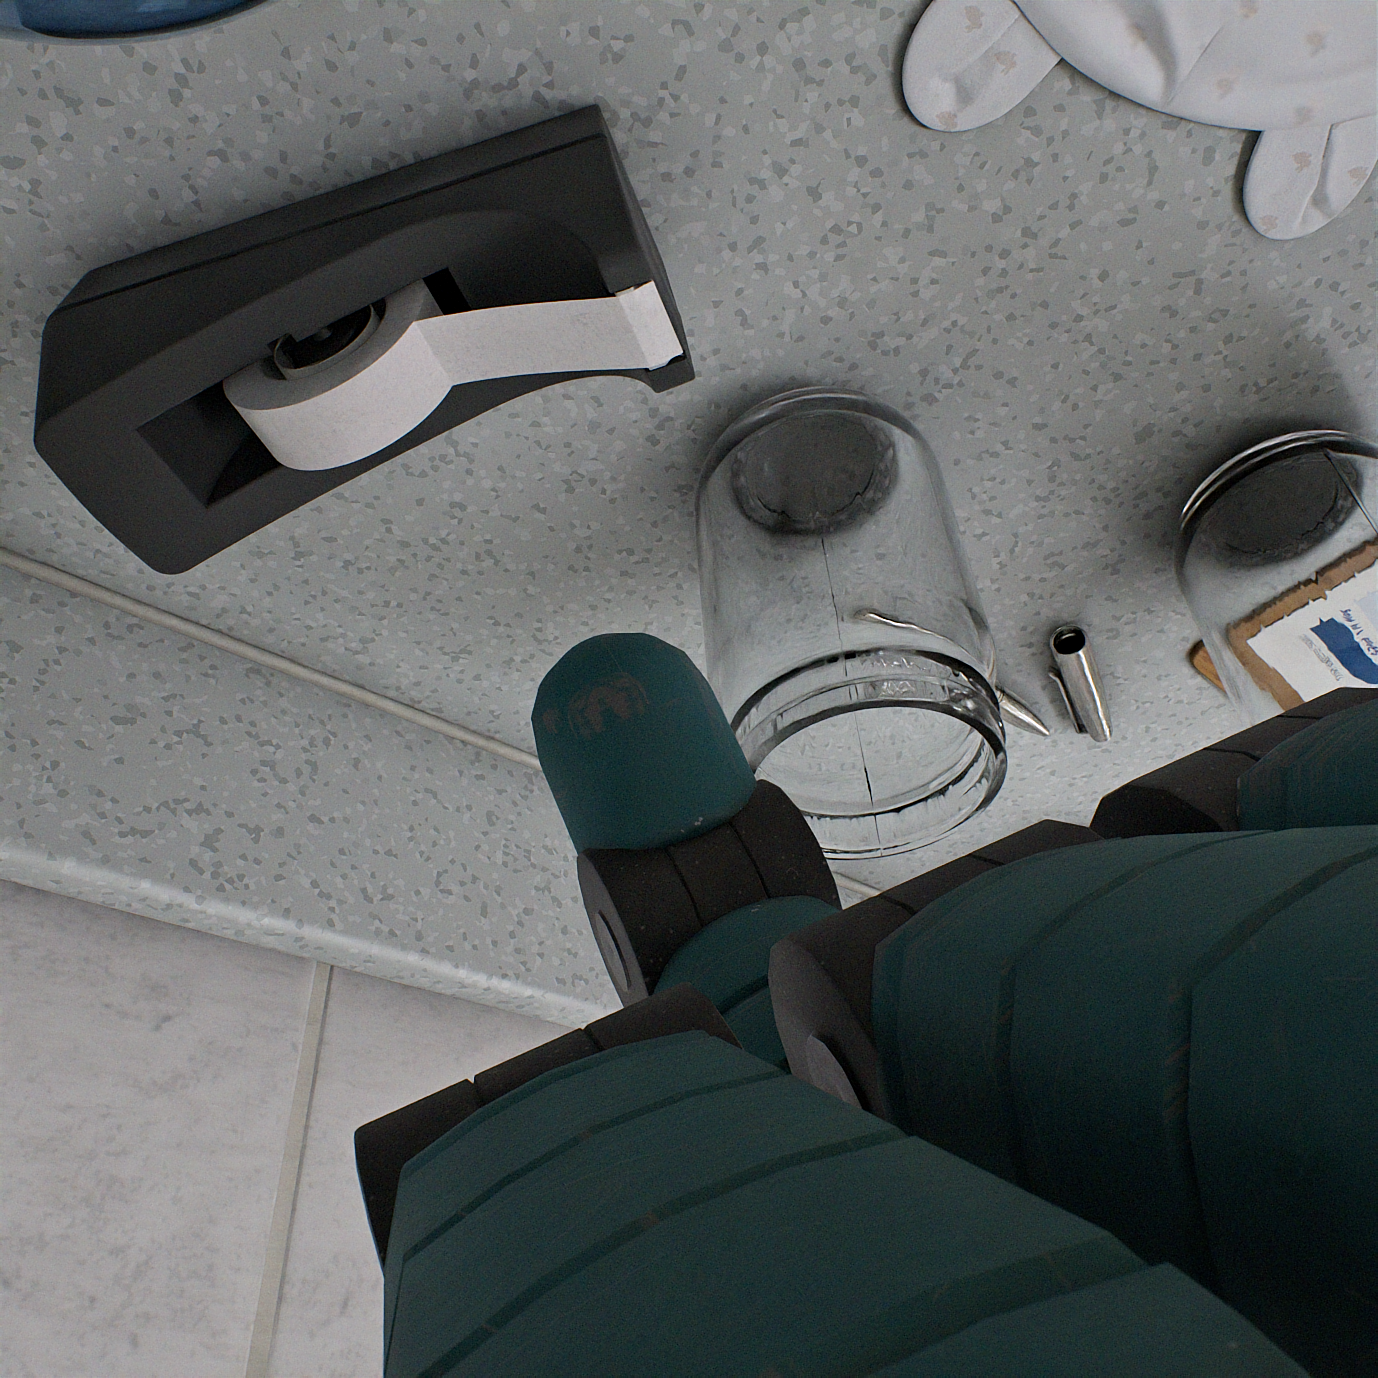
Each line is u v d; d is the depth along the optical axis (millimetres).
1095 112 298
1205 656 454
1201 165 310
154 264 295
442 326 276
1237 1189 50
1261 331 350
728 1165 51
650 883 167
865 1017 89
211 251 289
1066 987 64
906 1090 83
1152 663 460
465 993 409
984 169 307
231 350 277
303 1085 371
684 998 94
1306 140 303
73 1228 310
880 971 88
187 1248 324
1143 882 71
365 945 384
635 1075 72
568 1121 66
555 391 348
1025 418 368
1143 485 392
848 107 292
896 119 296
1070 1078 62
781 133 296
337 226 277
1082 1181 62
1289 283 339
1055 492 391
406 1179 73
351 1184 362
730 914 164
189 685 396
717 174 303
